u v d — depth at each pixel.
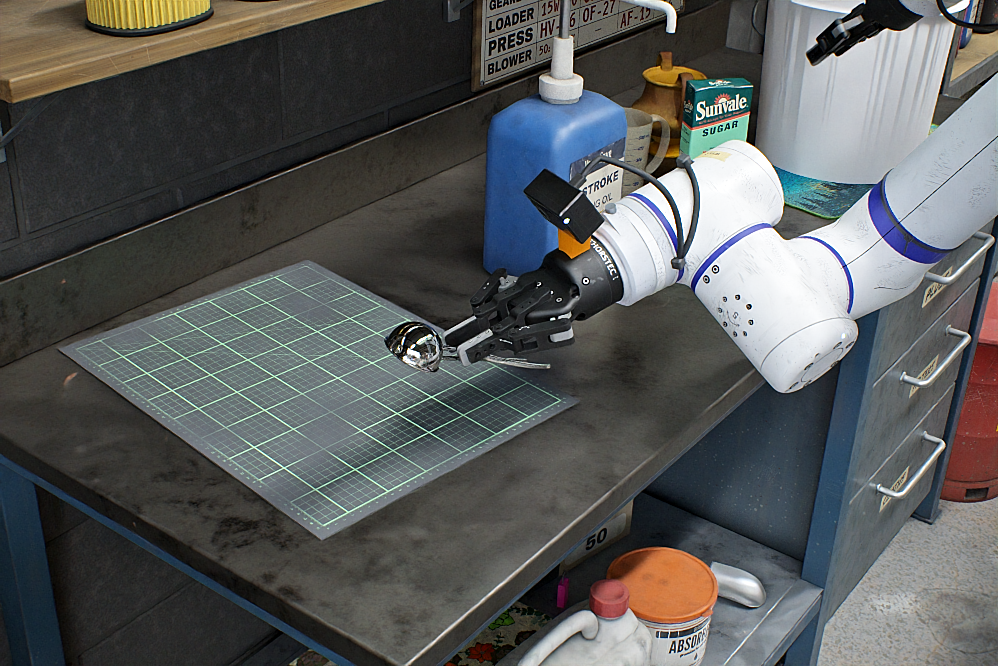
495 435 1.351
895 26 1.575
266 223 1.716
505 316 1.252
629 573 1.995
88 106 1.454
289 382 1.430
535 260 1.624
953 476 2.765
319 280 1.653
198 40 1.227
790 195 1.960
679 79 2.006
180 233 1.597
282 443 1.324
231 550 1.174
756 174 1.275
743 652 2.034
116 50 1.158
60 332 1.493
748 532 2.311
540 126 1.555
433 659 1.083
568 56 1.573
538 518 1.232
